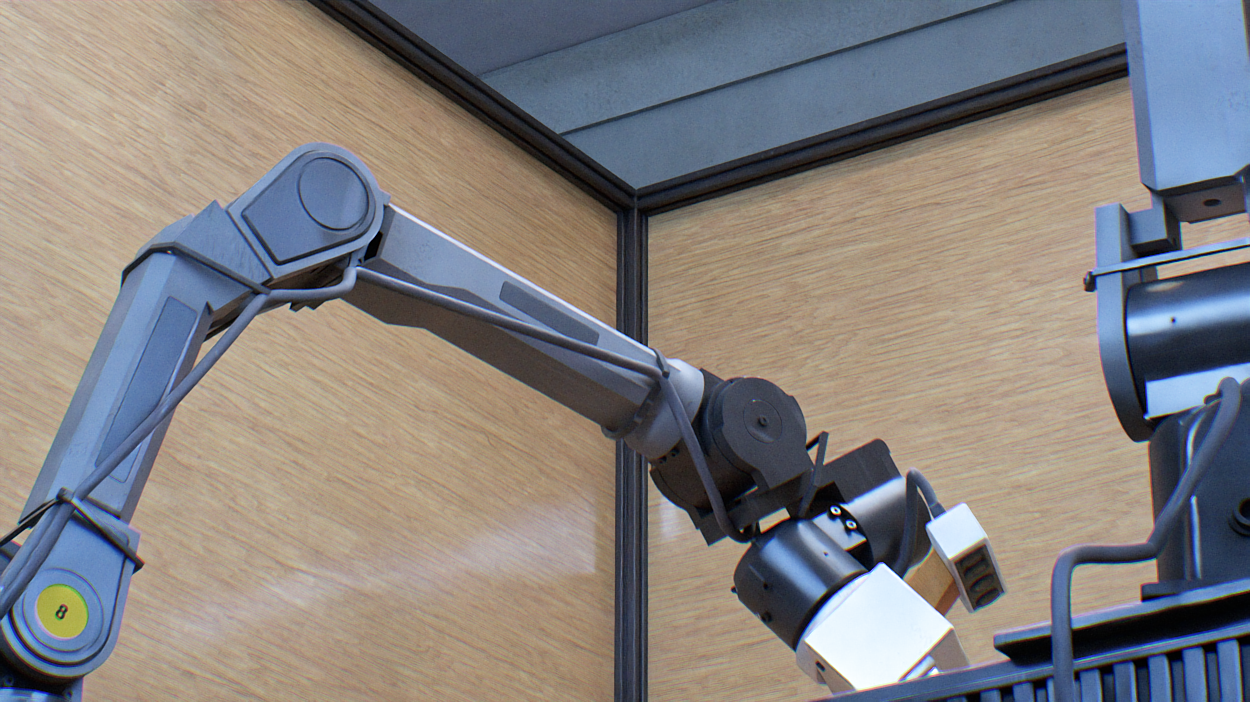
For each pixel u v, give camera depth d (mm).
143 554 2196
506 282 1756
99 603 1521
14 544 1592
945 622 1700
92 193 2263
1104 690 1100
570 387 1777
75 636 1506
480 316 1714
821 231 2741
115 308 1658
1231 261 2505
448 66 2659
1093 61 2641
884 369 2643
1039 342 2571
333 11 2564
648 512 2712
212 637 2230
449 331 1762
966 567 1754
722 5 3716
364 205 1705
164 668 2178
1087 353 2542
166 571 2210
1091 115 2639
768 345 2719
